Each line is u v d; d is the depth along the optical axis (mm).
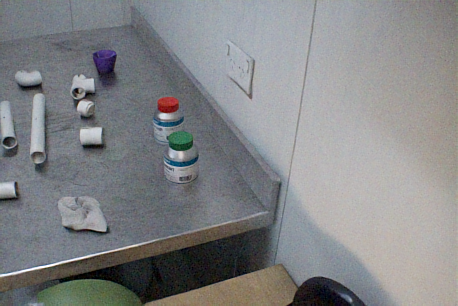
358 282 632
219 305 772
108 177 903
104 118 1107
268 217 850
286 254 849
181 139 861
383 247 563
